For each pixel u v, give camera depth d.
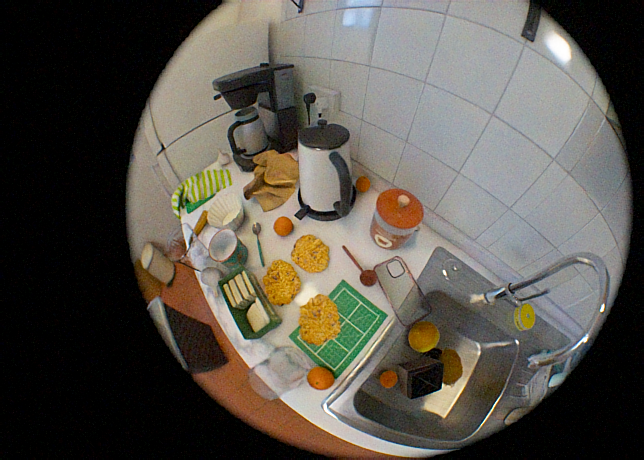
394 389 0.311
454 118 0.301
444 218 0.468
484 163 0.314
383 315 0.323
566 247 0.252
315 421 0.141
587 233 0.198
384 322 0.316
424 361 0.344
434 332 0.374
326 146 0.308
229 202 0.383
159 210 0.619
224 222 0.370
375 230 0.400
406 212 0.364
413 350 0.398
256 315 0.239
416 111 0.344
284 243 0.384
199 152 0.437
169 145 0.295
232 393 0.377
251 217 0.404
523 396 0.157
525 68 0.161
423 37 0.229
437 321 0.467
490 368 0.303
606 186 0.132
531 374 0.211
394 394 0.300
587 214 0.188
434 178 0.417
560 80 0.127
